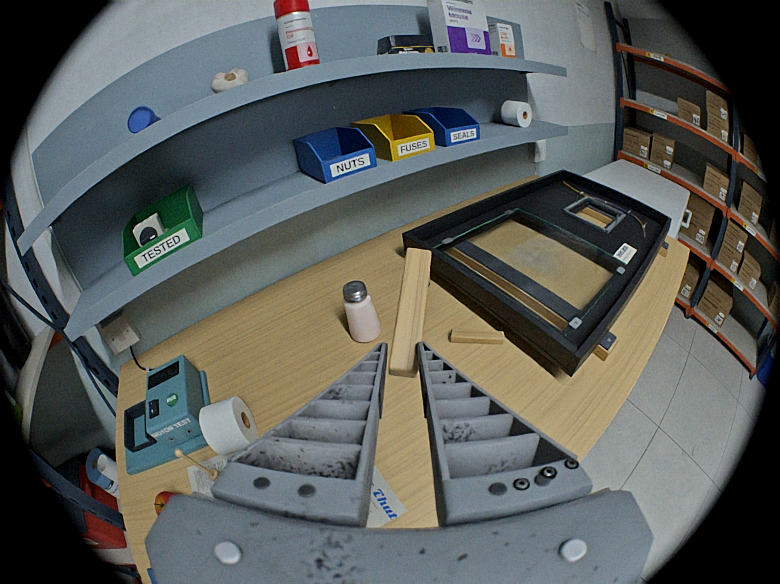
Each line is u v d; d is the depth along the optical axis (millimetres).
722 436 568
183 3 269
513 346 471
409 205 844
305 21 358
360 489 62
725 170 801
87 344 468
